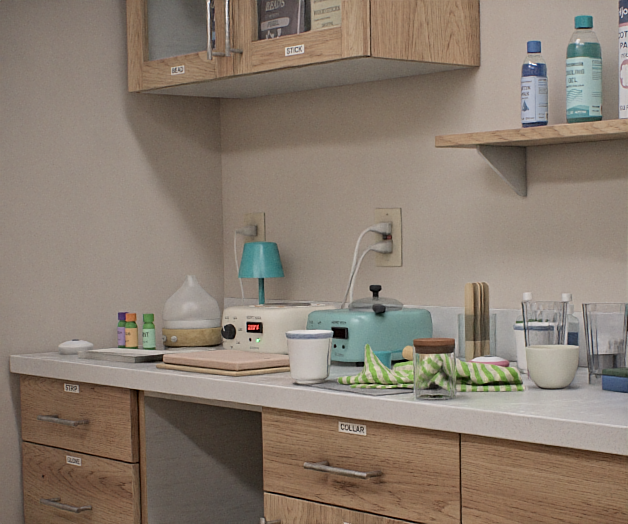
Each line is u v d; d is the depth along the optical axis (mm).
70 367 2887
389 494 2207
